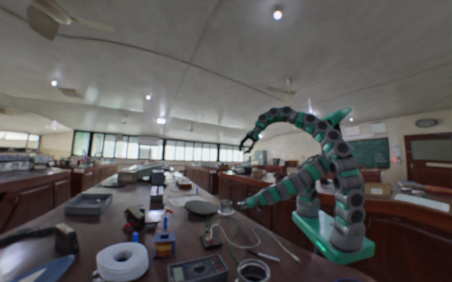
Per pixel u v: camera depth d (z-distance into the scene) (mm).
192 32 1601
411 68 1428
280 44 1734
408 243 633
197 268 343
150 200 990
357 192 458
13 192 896
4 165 1121
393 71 1560
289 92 2482
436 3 878
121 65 2174
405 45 1136
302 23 1343
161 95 3489
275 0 1113
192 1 1174
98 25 992
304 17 1253
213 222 732
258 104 3952
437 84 1738
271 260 427
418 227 612
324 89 2808
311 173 589
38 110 3336
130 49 1815
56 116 4050
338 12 1023
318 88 2800
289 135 8215
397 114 3281
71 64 1817
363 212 433
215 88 3107
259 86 2939
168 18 1369
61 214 509
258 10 1264
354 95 2851
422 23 971
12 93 2498
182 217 780
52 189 1362
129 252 367
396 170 3367
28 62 1554
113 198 974
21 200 944
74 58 1692
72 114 4235
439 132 2587
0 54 1474
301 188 576
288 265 391
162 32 1571
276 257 441
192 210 807
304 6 1109
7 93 2513
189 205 878
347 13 981
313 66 2107
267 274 302
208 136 8202
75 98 3304
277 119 782
